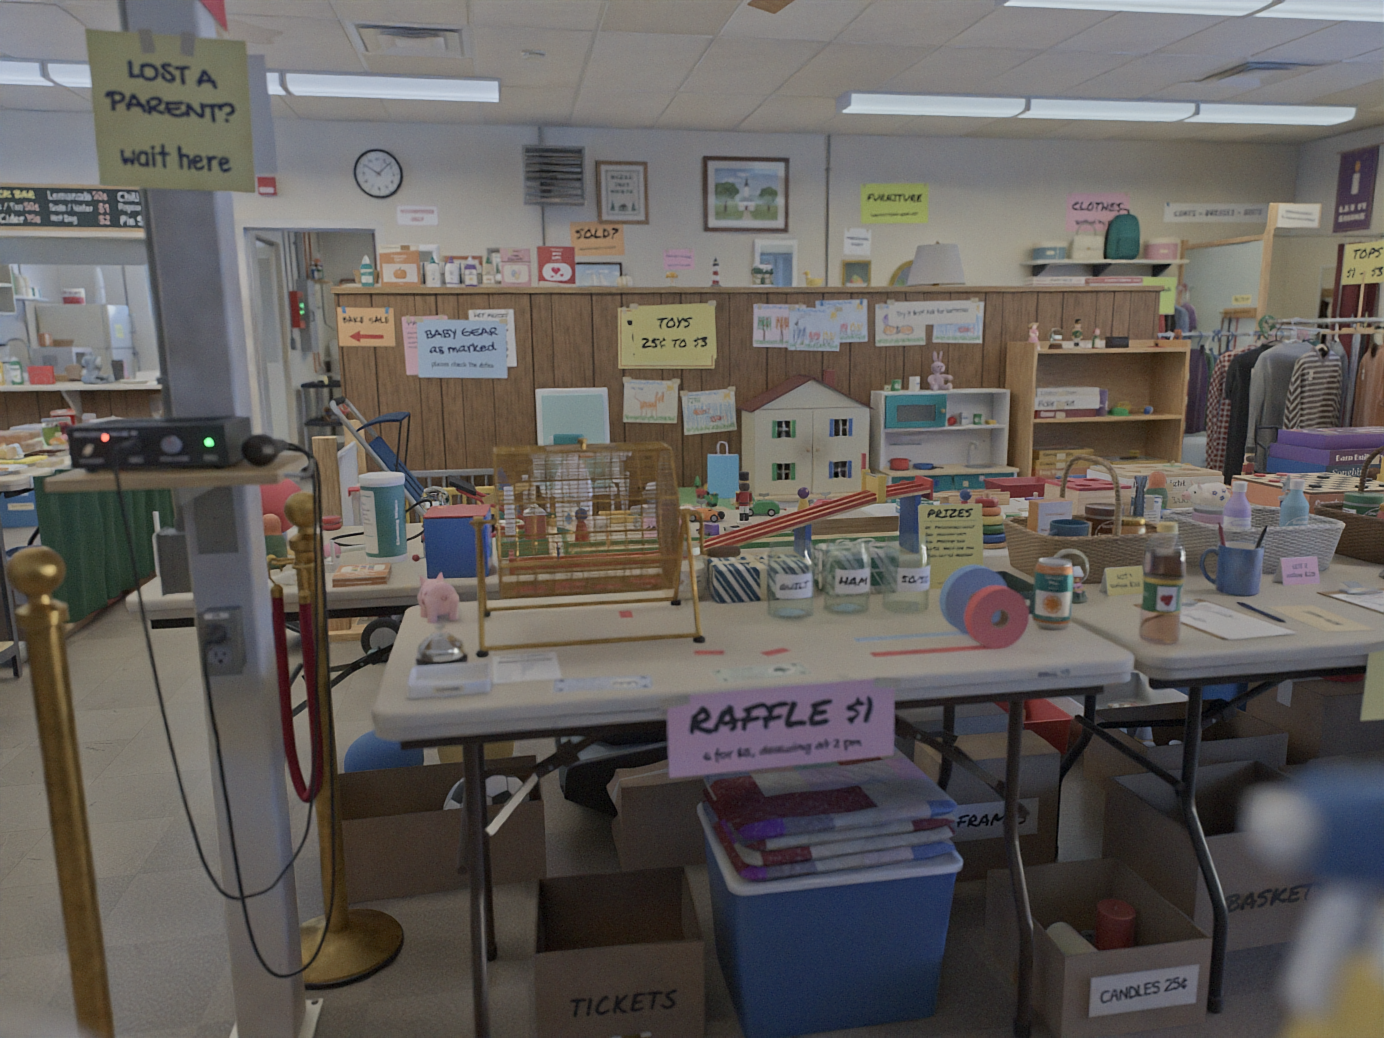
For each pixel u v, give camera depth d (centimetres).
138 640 433.3
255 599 169.4
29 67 554.2
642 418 526.7
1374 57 579.7
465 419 510.8
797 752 157.3
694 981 182.6
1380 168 777.0
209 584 167.3
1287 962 206.9
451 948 213.7
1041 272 818.4
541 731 154.2
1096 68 592.5
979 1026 188.4
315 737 169.2
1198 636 176.8
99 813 276.4
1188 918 192.5
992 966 205.9
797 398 508.8
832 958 183.0
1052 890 213.5
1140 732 283.2
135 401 724.1
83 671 393.9
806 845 177.9
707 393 530.5
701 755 154.4
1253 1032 186.6
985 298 549.6
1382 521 225.0
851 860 179.8
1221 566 204.5
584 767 264.9
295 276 928.2
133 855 253.8
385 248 491.4
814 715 156.6
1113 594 203.8
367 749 275.1
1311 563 212.5
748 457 523.1
